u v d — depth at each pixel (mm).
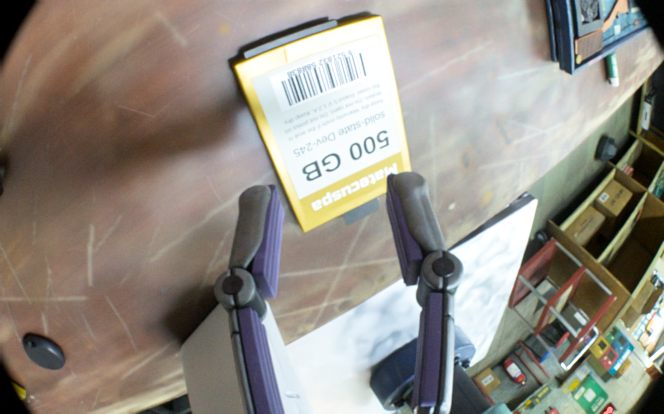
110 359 184
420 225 97
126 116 119
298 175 162
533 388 3368
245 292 86
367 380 452
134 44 104
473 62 175
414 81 167
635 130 2250
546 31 182
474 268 392
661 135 1940
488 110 200
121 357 188
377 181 184
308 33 127
